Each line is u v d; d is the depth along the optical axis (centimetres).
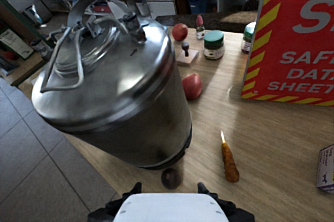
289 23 24.6
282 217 28.1
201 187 20.8
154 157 29.2
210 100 46.6
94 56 17.0
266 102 41.4
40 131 190.3
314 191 28.8
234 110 42.6
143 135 21.7
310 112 36.9
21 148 182.4
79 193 130.6
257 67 33.5
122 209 13.3
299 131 35.2
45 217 127.0
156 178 38.1
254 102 42.3
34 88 21.0
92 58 17.0
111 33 18.7
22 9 436.5
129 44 18.7
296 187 29.9
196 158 38.2
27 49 112.7
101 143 21.1
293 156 32.8
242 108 42.3
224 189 32.9
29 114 217.7
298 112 37.6
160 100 19.7
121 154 25.6
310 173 30.5
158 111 20.5
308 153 32.4
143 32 18.0
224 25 135.4
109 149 23.5
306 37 25.5
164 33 20.4
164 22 169.3
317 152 32.1
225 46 58.5
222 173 34.7
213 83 50.0
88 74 17.3
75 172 143.3
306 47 26.8
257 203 30.1
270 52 29.7
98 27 19.4
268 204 29.6
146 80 16.5
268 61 31.4
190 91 43.8
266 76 34.7
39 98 18.9
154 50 18.1
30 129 197.9
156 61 17.4
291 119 37.2
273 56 30.2
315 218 26.9
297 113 37.6
